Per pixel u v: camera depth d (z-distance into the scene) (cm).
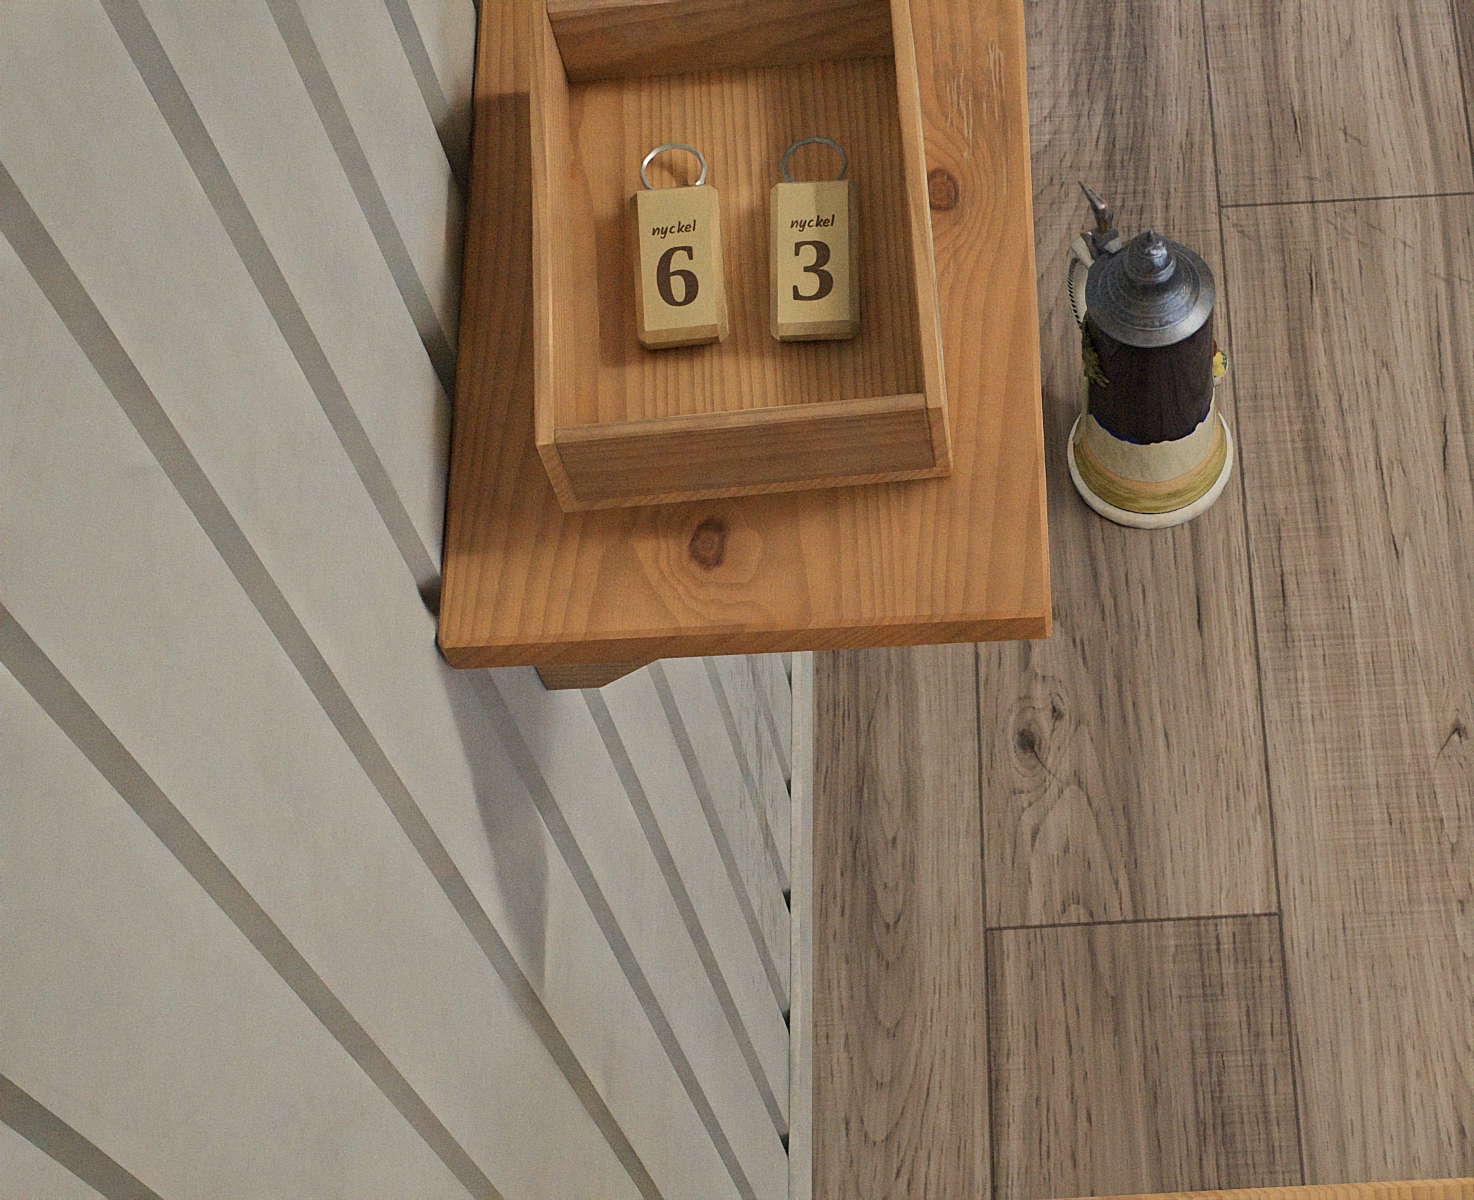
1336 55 221.6
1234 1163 179.4
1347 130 218.1
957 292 91.4
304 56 76.3
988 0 97.1
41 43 55.9
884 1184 179.1
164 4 63.6
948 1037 183.6
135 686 59.0
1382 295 210.8
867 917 187.7
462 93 94.3
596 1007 110.0
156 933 59.5
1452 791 191.4
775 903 172.7
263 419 69.1
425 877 85.9
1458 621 197.6
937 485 87.9
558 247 88.6
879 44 94.6
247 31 69.9
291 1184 68.4
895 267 91.1
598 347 89.8
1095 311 183.2
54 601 54.7
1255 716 194.3
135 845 60.4
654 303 89.1
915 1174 179.3
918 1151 180.0
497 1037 91.9
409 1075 80.2
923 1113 181.2
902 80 89.8
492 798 92.8
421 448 85.4
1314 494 202.7
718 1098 143.2
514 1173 93.6
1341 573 199.6
